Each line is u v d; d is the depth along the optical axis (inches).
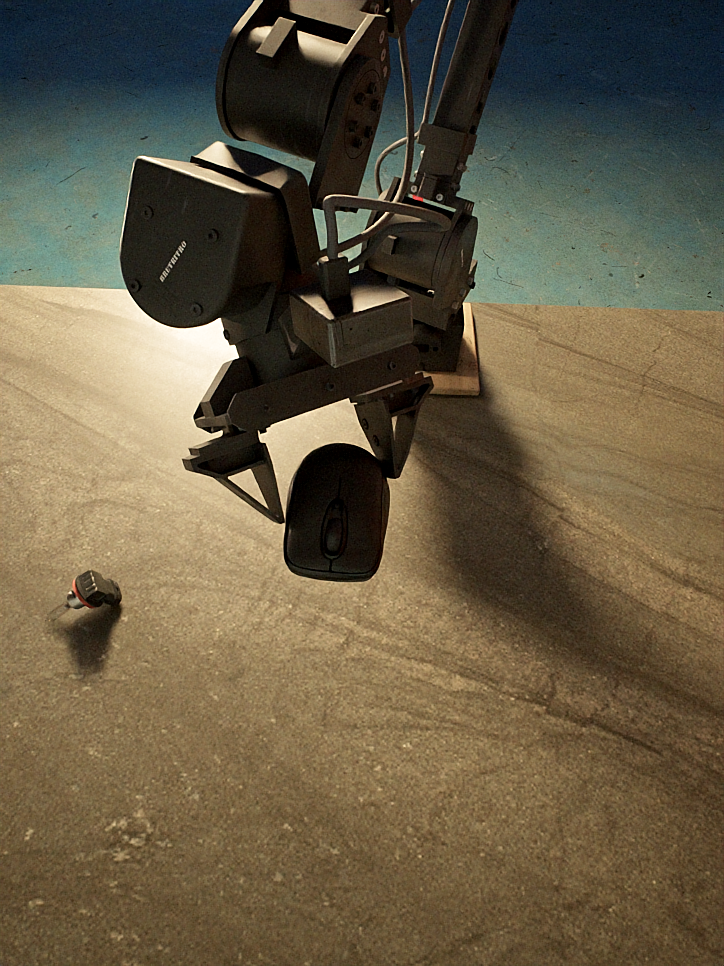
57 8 105.36
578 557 28.95
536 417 32.64
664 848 23.44
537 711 25.63
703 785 24.53
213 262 14.23
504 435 32.03
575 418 32.70
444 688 25.93
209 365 33.49
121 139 89.30
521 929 22.09
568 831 23.60
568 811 23.92
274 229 14.96
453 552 28.84
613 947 21.94
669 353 35.06
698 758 24.99
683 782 24.55
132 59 98.97
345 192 16.76
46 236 79.45
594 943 21.97
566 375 34.04
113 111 92.36
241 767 24.24
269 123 15.80
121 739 24.56
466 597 27.84
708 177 90.02
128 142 89.04
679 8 112.96
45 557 28.02
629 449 31.90
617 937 22.08
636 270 80.38
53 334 34.11
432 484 30.51
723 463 31.70
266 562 28.28
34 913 21.80
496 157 90.45
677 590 28.36
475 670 26.33
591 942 21.98
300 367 16.97
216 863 22.70
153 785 23.83
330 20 16.12
